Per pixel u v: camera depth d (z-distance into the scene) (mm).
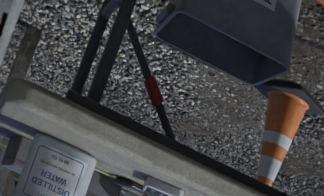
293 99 2845
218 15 1394
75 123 1010
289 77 2737
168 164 1053
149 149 1045
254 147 4161
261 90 2955
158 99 1367
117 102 4523
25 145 1341
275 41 1425
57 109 1003
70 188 1140
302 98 2832
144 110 4428
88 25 3166
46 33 3620
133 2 1219
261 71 1599
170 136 1373
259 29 1418
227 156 4748
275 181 4907
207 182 1072
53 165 1140
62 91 4934
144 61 1370
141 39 3077
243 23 1409
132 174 1207
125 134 1035
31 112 1000
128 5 1213
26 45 3526
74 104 1016
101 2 2803
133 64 3507
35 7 3273
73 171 1144
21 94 991
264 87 2900
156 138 1111
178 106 3942
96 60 3745
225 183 1082
